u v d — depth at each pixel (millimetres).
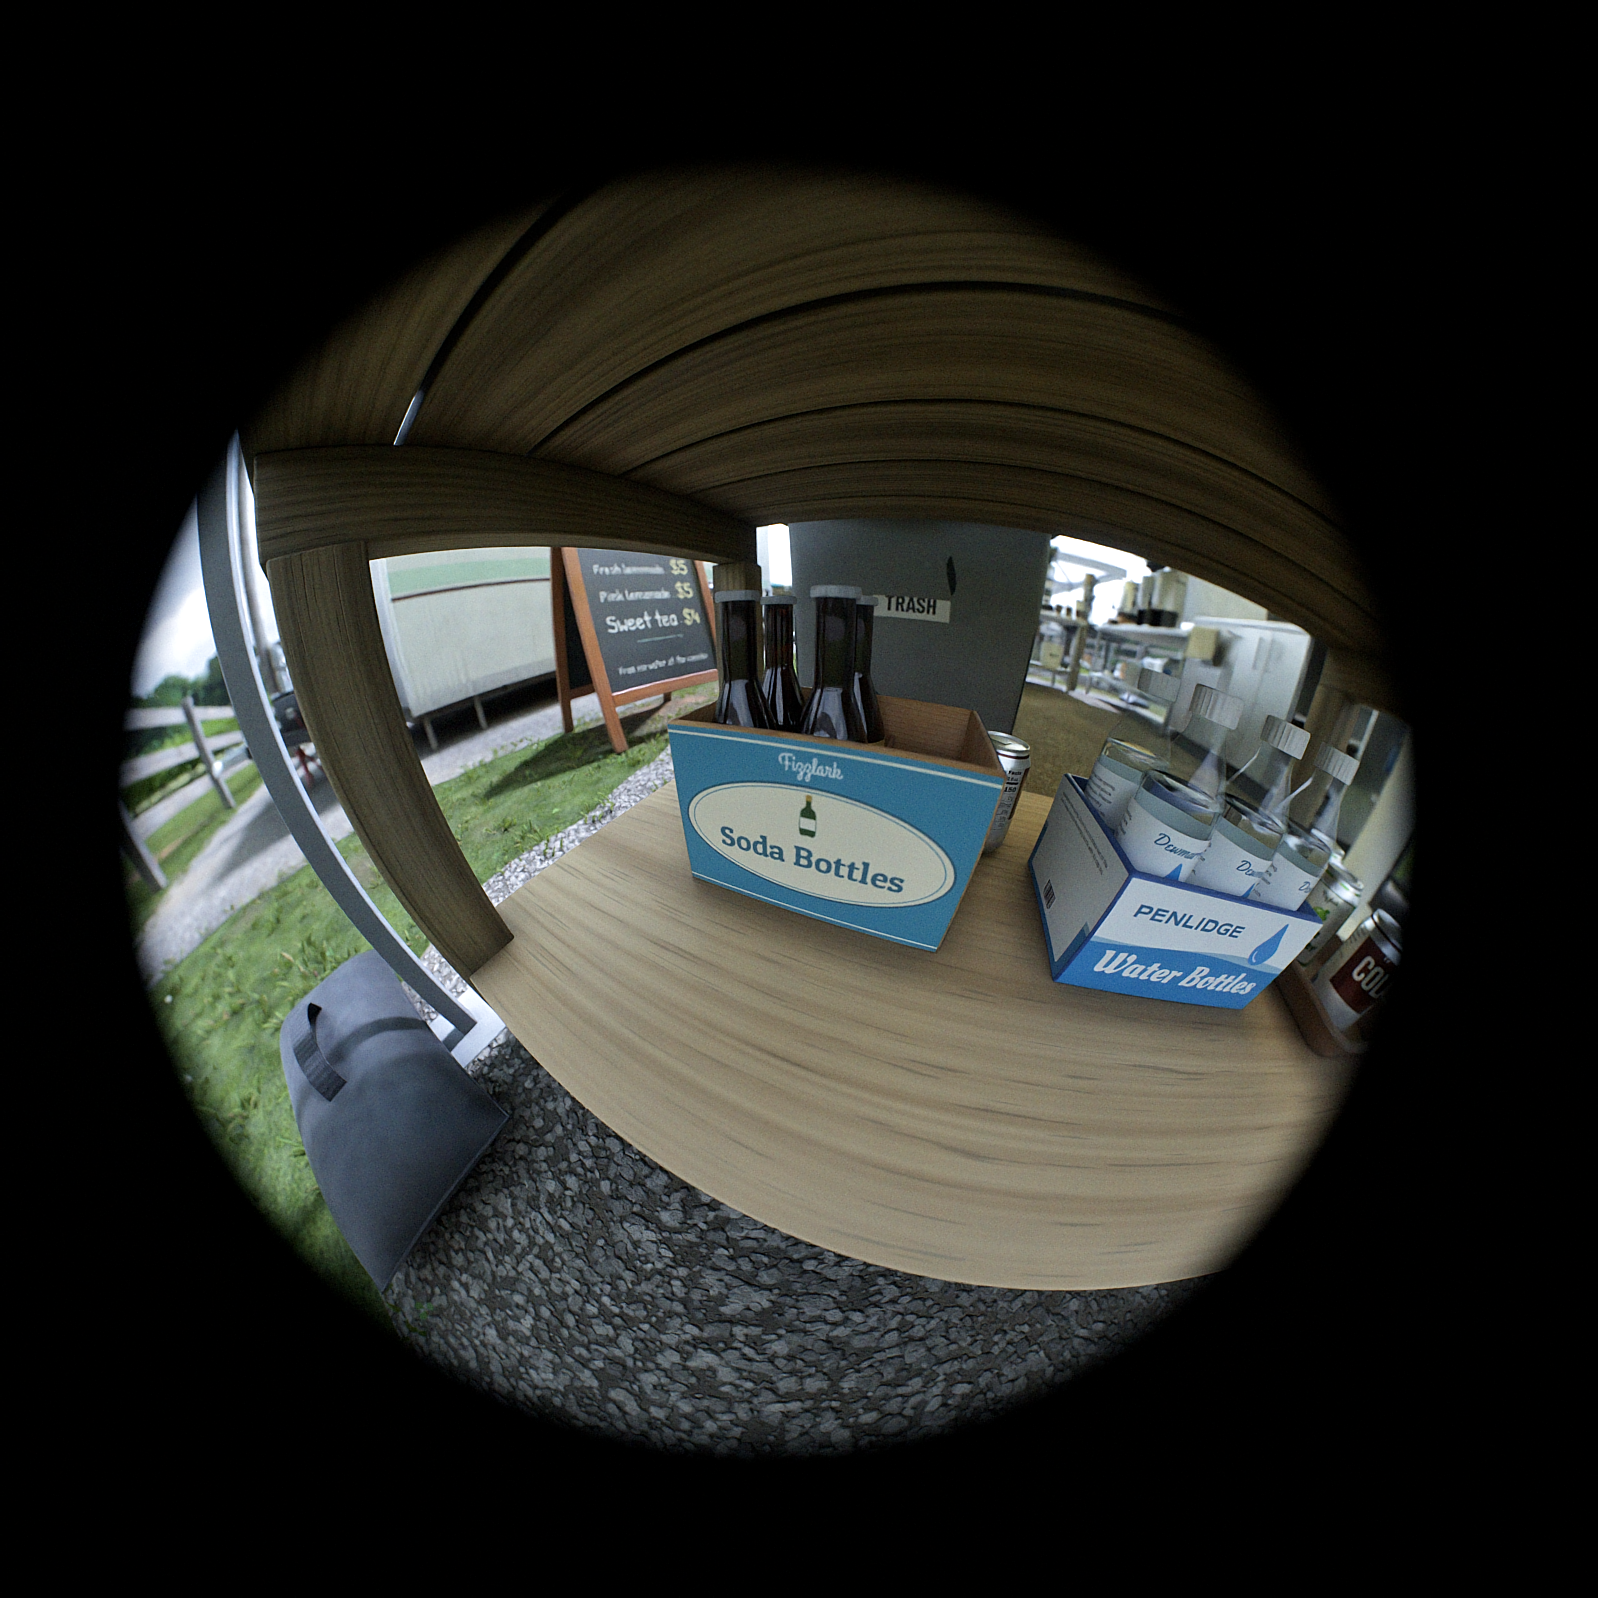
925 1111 134
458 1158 130
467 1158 135
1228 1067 75
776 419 159
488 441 110
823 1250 135
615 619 970
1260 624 514
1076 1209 63
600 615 928
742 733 215
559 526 196
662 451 190
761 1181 110
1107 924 151
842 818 211
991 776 157
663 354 83
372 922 181
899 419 142
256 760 83
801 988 214
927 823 186
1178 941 125
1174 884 119
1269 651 487
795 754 205
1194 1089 80
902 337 68
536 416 105
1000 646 468
